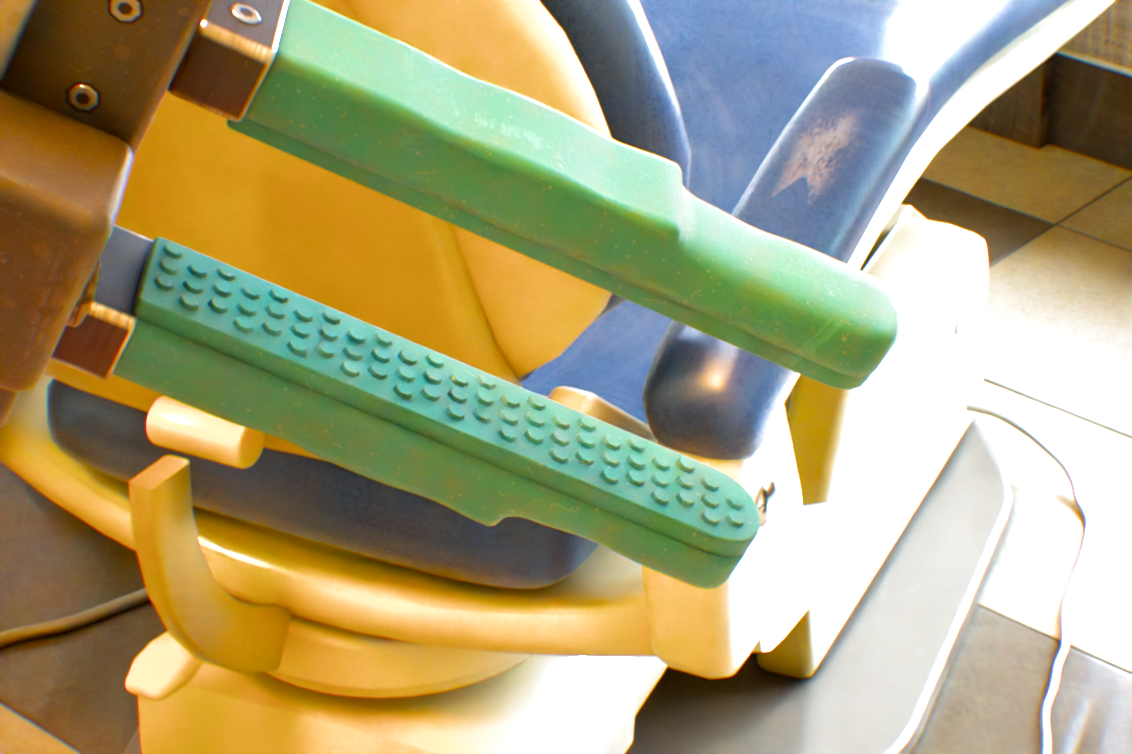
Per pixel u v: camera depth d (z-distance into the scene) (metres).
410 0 1.468
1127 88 3.041
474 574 1.794
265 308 0.423
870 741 2.209
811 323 0.409
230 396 0.419
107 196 0.370
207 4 0.371
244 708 1.947
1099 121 3.084
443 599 1.830
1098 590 2.412
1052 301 2.841
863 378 0.417
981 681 2.308
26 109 0.376
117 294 0.414
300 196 1.572
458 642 1.835
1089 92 3.078
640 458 0.437
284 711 1.936
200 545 1.901
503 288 1.605
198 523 1.912
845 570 2.298
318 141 0.393
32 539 2.521
